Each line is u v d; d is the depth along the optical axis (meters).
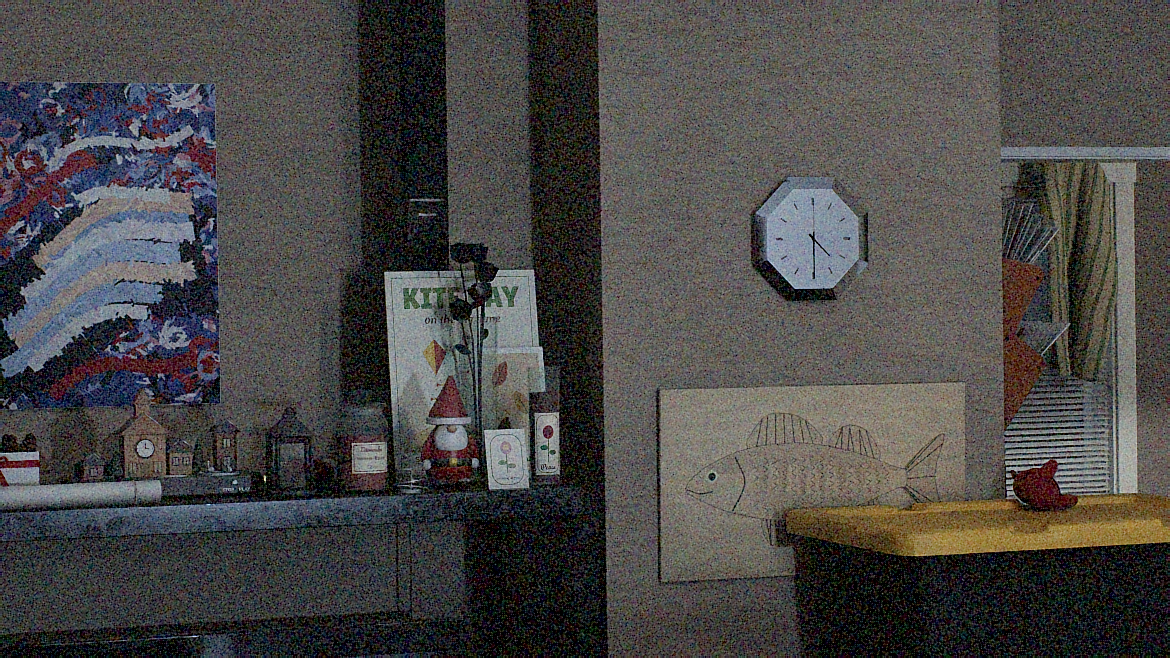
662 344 4.819
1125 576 4.551
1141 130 5.647
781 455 4.884
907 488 4.974
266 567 4.931
